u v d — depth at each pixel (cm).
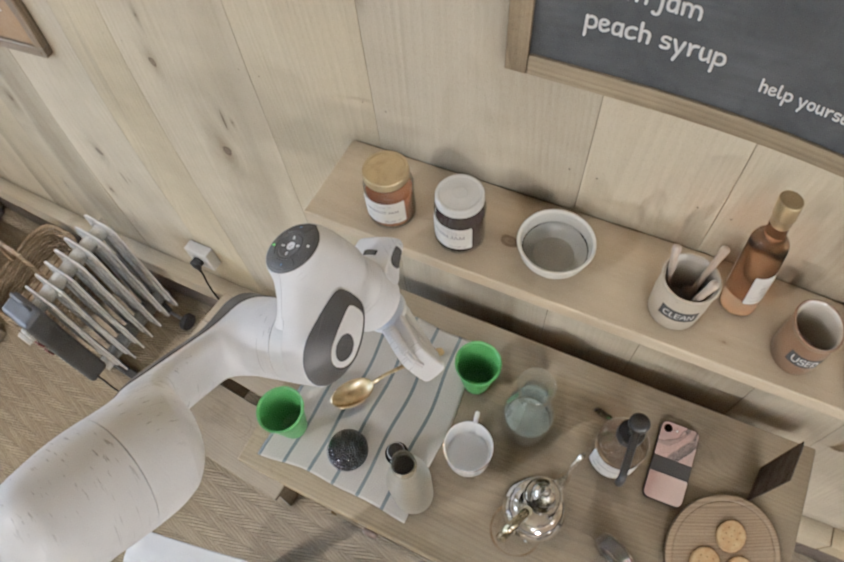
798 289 80.8
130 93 122.2
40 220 245.1
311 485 107.2
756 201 72.9
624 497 102.9
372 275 72.7
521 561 98.7
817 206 68.5
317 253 63.8
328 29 81.9
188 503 189.2
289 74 94.0
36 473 40.4
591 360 128.9
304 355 63.3
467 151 90.1
